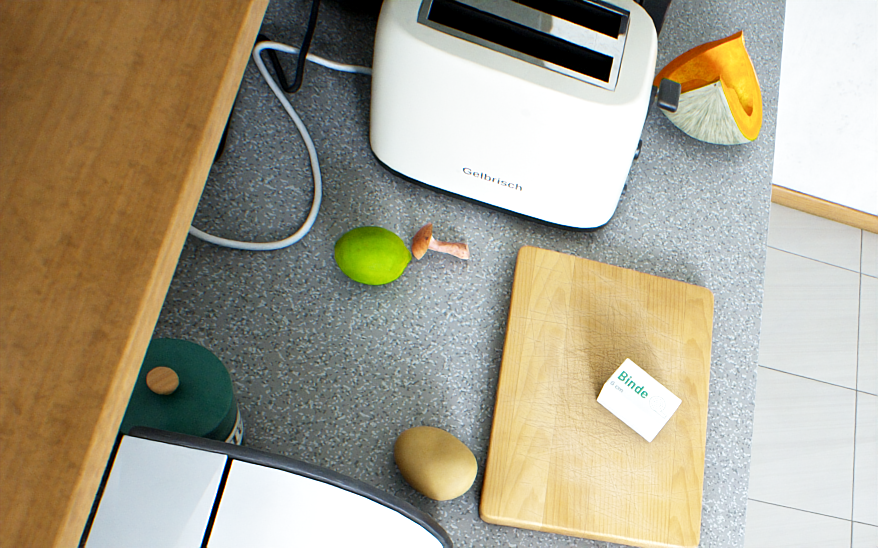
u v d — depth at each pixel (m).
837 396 2.212
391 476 0.893
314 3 0.999
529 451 0.924
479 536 0.902
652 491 0.952
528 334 0.965
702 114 1.072
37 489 0.289
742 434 1.030
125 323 0.313
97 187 0.325
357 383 0.912
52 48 0.336
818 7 1.824
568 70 0.874
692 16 1.208
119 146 0.332
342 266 0.911
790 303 2.257
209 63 0.353
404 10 0.839
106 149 0.330
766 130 1.185
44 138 0.324
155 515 0.651
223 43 0.357
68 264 0.313
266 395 0.881
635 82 0.896
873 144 2.143
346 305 0.934
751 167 1.157
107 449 0.310
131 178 0.329
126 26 0.347
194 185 0.343
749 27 1.234
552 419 0.943
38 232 0.313
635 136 0.924
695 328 1.032
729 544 0.982
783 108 2.069
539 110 0.878
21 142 0.321
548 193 0.979
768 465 2.093
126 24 0.347
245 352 0.888
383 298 0.949
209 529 0.818
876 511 2.144
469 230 1.005
